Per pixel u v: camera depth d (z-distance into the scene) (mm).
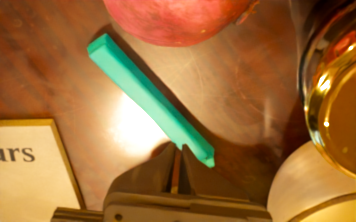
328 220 354
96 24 299
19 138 355
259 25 285
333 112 194
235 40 293
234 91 316
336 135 201
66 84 329
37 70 325
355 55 178
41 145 357
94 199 397
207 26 216
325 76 186
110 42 300
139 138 350
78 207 394
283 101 315
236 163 353
